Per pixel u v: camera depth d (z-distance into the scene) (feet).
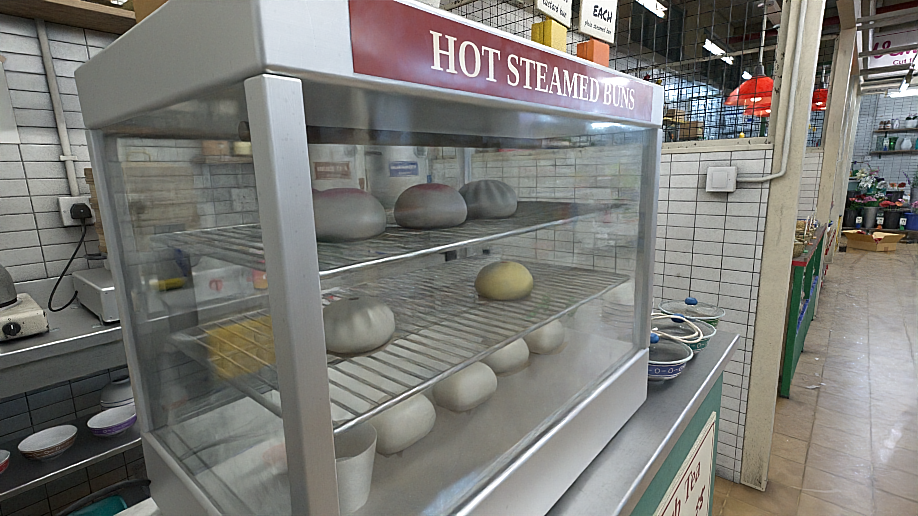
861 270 16.558
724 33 23.412
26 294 4.269
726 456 5.884
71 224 4.600
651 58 15.611
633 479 1.765
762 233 5.222
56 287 4.546
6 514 4.578
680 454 2.570
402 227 1.456
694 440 2.812
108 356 3.952
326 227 1.153
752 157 5.167
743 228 5.336
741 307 5.485
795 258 7.681
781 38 4.935
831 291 14.079
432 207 1.349
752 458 5.718
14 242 4.395
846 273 16.191
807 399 7.844
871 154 26.352
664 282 6.028
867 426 7.041
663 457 1.984
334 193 1.187
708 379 2.565
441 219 1.359
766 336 5.394
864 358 9.386
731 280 5.507
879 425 7.063
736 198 5.333
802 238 8.338
